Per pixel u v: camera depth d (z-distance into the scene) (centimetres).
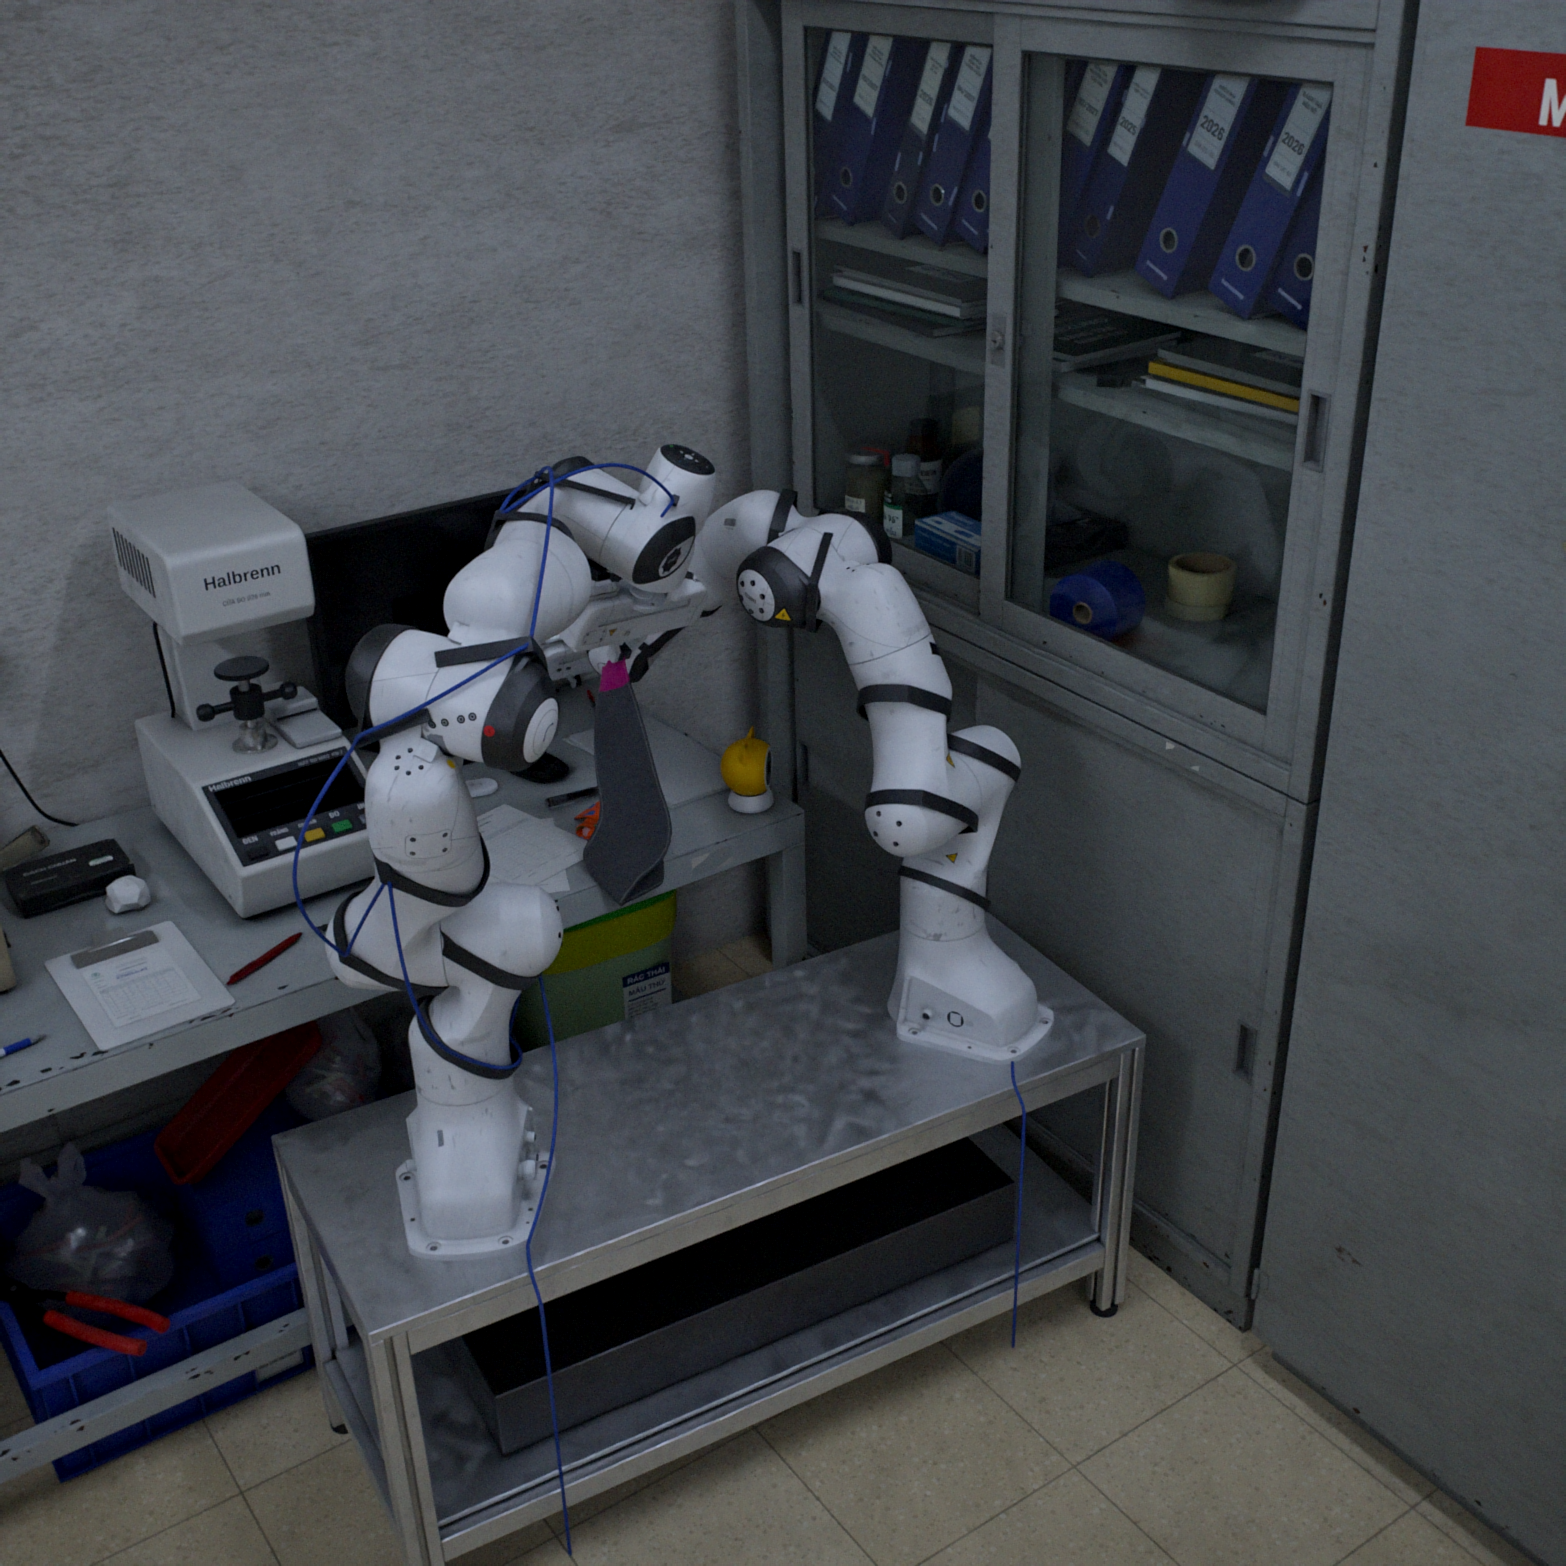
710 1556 223.4
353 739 179.0
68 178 231.4
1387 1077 211.0
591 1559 223.5
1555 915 184.8
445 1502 213.5
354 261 256.8
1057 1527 225.8
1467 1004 197.8
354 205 253.8
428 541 264.0
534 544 184.6
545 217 270.9
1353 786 202.6
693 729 323.8
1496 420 174.0
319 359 259.2
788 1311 234.1
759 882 347.2
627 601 222.0
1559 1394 202.6
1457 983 198.2
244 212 245.5
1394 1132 212.5
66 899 240.3
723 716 326.7
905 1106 224.0
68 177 231.3
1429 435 180.9
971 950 233.3
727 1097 226.6
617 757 237.7
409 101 252.7
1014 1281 245.3
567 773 269.8
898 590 219.7
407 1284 198.4
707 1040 237.5
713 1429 225.4
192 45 233.9
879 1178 248.1
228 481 248.0
